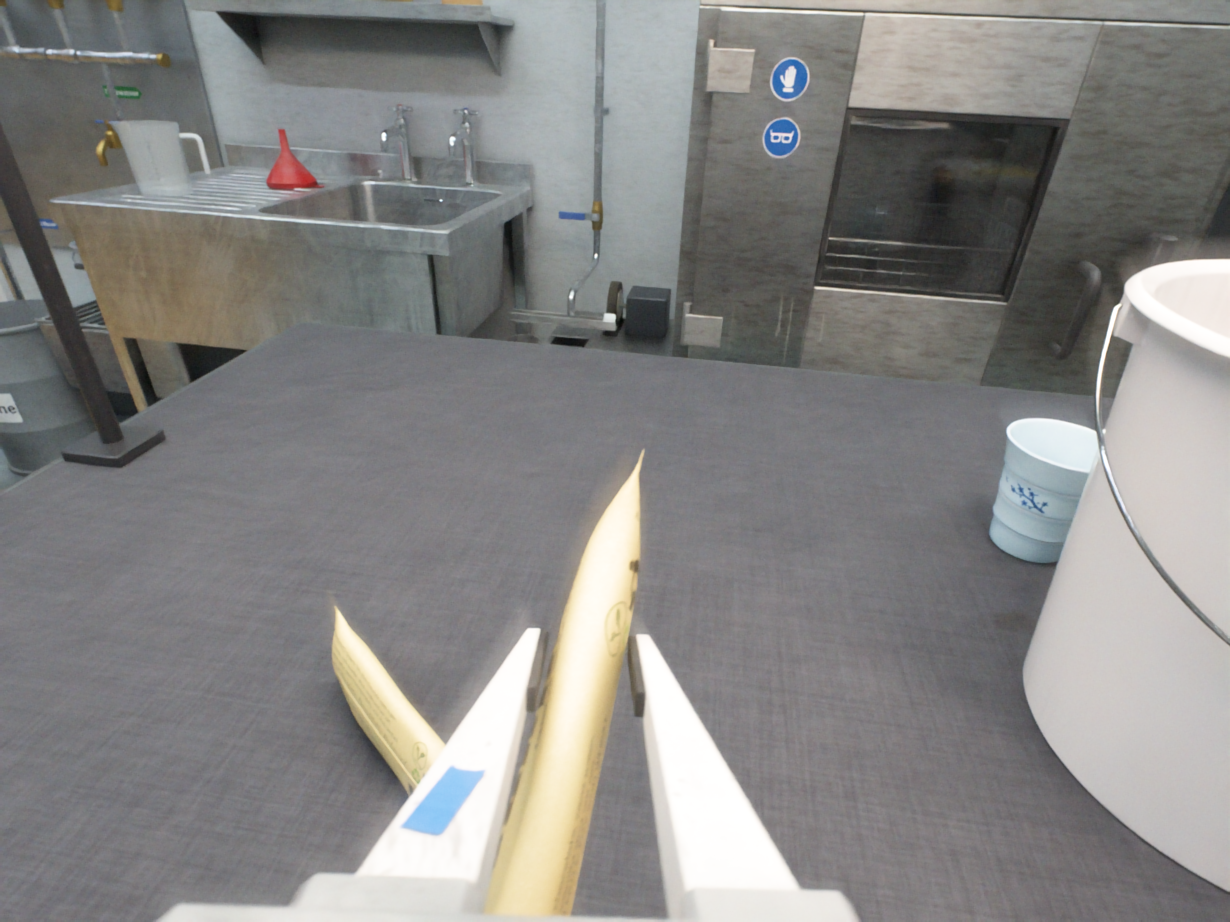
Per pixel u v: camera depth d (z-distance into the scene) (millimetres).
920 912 322
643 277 1896
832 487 652
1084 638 369
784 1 867
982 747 404
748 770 384
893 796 374
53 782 360
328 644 452
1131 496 331
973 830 359
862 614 499
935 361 1029
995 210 1520
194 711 403
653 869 334
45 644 442
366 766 376
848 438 741
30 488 595
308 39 1727
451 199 1771
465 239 1400
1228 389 275
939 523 606
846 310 1012
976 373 1028
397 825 85
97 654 437
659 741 113
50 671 424
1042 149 1319
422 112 1771
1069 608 385
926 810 367
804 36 850
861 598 515
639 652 157
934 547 575
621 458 683
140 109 1873
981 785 382
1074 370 1002
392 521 575
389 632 464
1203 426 287
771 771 384
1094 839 357
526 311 1626
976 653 470
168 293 1483
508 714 119
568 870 131
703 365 907
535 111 1725
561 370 873
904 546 574
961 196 1558
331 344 917
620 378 858
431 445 690
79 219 1421
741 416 778
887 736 408
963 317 990
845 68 860
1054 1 824
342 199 1715
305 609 480
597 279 1920
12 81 1892
